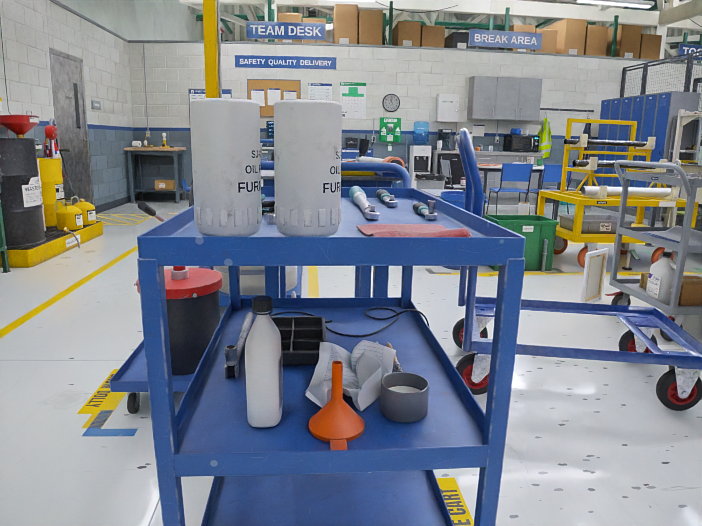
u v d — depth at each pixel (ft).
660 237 9.358
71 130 20.614
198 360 6.419
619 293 10.285
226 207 2.554
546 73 28.939
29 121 13.117
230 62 27.532
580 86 29.255
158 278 2.296
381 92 28.517
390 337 4.377
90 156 22.442
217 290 6.560
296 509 3.843
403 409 3.003
